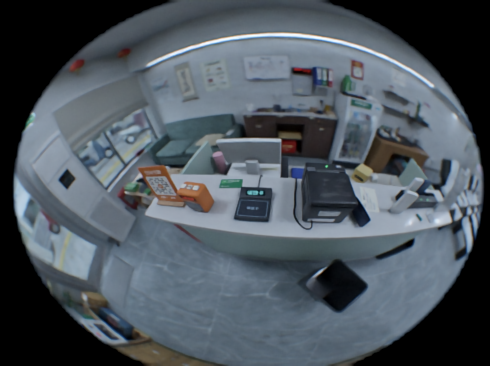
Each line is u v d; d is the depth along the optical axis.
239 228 0.429
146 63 1.023
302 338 0.538
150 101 1.871
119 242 1.427
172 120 2.282
